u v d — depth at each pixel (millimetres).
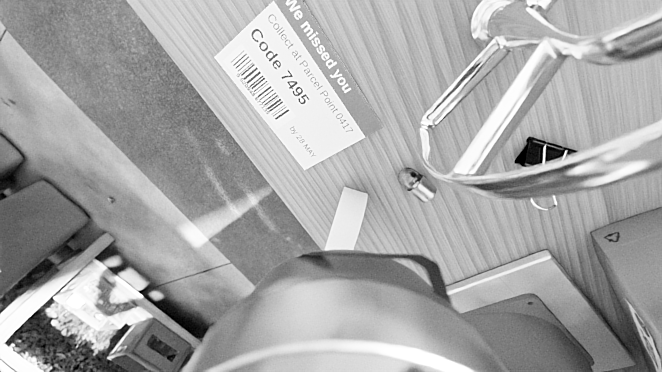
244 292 2040
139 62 1204
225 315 64
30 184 1832
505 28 121
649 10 143
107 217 1865
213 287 2085
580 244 230
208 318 2373
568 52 84
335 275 61
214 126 1311
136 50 1176
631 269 184
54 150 1608
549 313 259
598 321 260
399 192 236
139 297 1995
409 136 207
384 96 195
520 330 253
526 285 252
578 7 149
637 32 63
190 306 2319
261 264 1816
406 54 178
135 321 2241
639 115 171
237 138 237
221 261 1885
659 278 171
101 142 1503
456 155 208
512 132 98
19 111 1494
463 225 242
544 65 93
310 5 173
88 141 1518
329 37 181
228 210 1601
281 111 213
